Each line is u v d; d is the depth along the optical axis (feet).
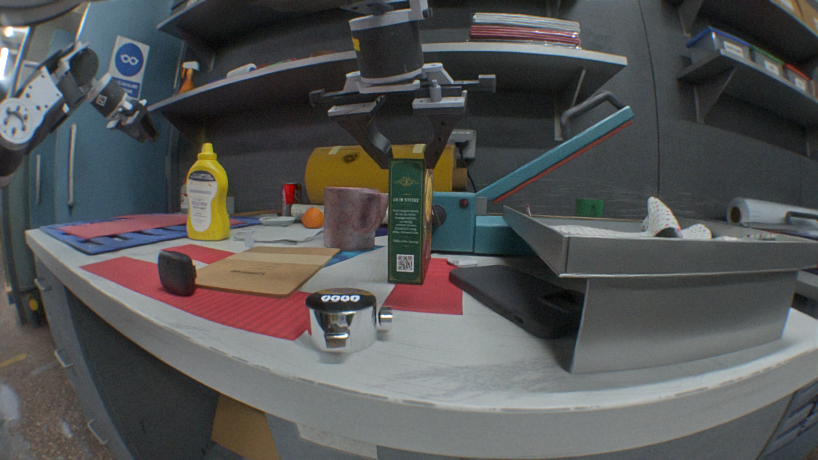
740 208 2.022
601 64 1.831
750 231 0.583
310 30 3.041
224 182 1.596
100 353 1.066
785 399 0.348
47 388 1.509
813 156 1.906
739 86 1.949
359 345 0.561
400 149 2.413
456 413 0.403
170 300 0.648
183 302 0.656
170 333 0.508
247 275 0.938
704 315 0.409
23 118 0.282
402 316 0.749
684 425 0.339
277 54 3.140
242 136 3.321
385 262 1.321
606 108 2.618
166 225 1.879
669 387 0.365
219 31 2.980
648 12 2.357
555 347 0.574
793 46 1.517
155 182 3.432
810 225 1.634
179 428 1.605
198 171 1.498
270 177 3.295
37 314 2.646
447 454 0.415
